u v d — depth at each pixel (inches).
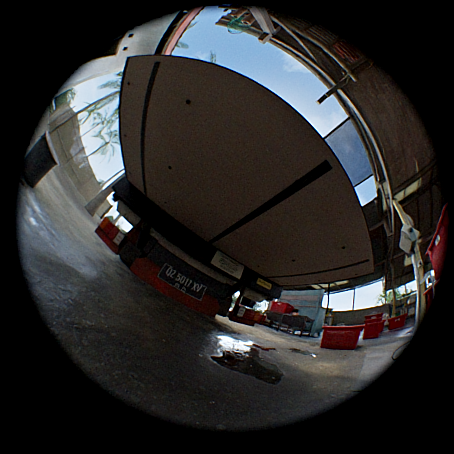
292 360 16.61
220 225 25.83
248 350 22.90
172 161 17.24
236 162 13.76
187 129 12.17
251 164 13.22
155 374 3.90
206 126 11.28
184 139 13.47
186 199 23.71
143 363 4.67
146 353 6.89
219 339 26.57
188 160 16.06
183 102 9.27
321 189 11.50
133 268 28.17
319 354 18.53
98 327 4.64
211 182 17.77
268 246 24.63
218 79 6.55
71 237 14.38
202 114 10.18
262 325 99.58
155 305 29.48
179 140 13.79
